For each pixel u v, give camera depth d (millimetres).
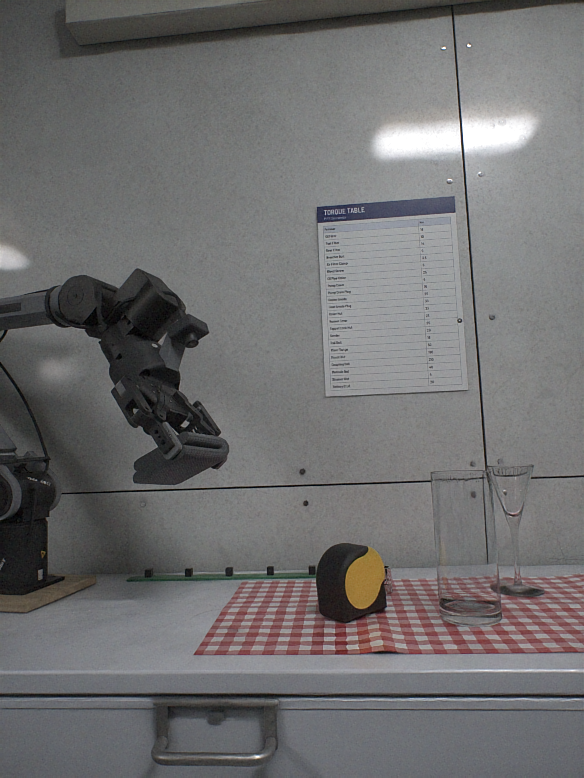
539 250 838
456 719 447
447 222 853
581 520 798
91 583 769
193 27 910
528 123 857
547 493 806
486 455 818
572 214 838
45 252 913
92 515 866
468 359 833
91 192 915
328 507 833
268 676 462
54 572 864
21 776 475
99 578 814
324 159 883
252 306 872
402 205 862
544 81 861
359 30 897
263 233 881
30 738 477
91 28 903
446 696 451
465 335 837
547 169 848
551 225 839
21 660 507
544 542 800
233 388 863
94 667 484
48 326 901
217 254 885
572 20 865
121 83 928
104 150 920
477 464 818
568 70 859
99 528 863
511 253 841
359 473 833
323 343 854
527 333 828
